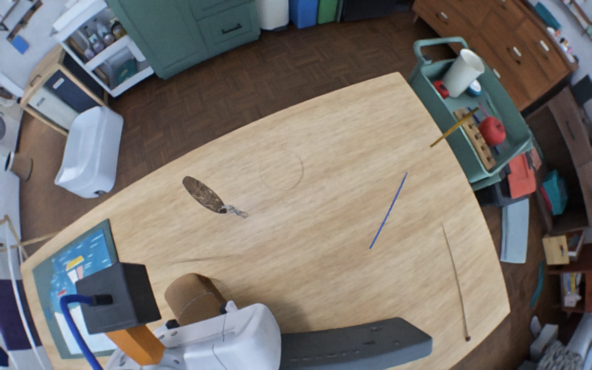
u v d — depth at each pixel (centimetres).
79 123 110.1
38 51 67.2
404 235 35.4
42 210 112.3
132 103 129.0
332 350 24.3
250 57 133.9
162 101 127.9
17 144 130.8
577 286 67.1
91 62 87.1
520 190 60.9
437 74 47.3
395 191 37.2
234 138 39.7
